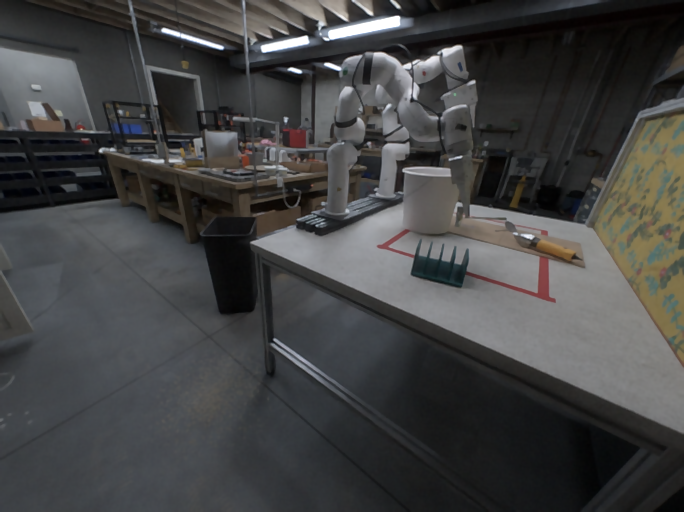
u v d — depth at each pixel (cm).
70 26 408.1
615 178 127.3
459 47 98.4
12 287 179.9
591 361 51.4
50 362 126.0
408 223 118.1
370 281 75.5
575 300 71.4
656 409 42.5
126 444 95.5
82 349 134.1
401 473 91.3
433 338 63.2
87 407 107.1
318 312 170.9
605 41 426.1
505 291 74.0
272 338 117.5
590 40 435.2
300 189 229.3
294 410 110.1
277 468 90.9
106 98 464.6
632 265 83.8
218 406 110.1
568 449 101.2
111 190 390.7
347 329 157.4
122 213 337.5
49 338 139.7
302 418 107.1
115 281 192.7
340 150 106.6
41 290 178.3
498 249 102.7
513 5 285.5
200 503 81.5
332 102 761.9
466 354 59.0
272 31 448.9
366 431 103.7
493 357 53.5
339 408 111.9
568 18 284.0
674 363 52.0
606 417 45.4
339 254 91.3
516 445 101.6
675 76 214.9
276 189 211.1
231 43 513.6
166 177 246.4
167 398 112.3
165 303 171.8
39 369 122.2
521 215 152.9
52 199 343.8
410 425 106.7
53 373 120.6
